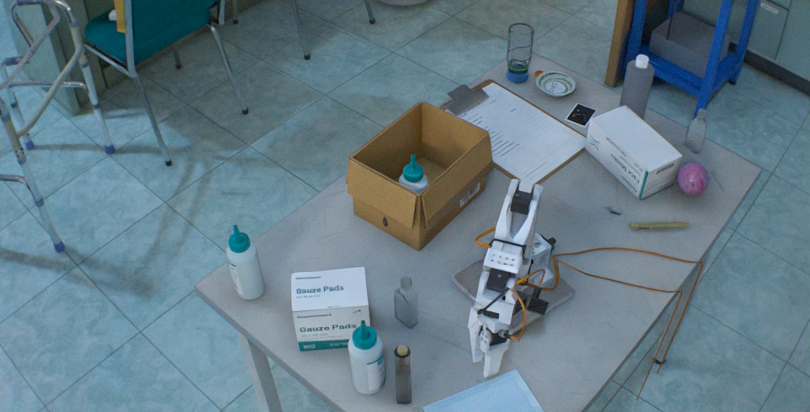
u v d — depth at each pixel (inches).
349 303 49.86
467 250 59.03
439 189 56.17
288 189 106.97
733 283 94.41
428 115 62.63
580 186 63.89
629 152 61.79
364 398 49.95
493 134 68.29
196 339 89.08
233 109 119.77
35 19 109.17
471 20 137.57
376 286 56.62
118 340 88.61
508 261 45.91
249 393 84.00
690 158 66.45
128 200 105.64
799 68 119.65
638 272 57.29
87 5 113.85
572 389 50.21
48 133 116.84
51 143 115.00
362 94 121.97
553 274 56.54
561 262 56.89
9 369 84.65
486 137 59.19
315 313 49.72
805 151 113.03
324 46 131.81
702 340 88.29
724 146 113.53
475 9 140.36
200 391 84.01
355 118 117.74
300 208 62.23
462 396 49.87
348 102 120.56
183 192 106.70
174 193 106.57
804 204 104.52
